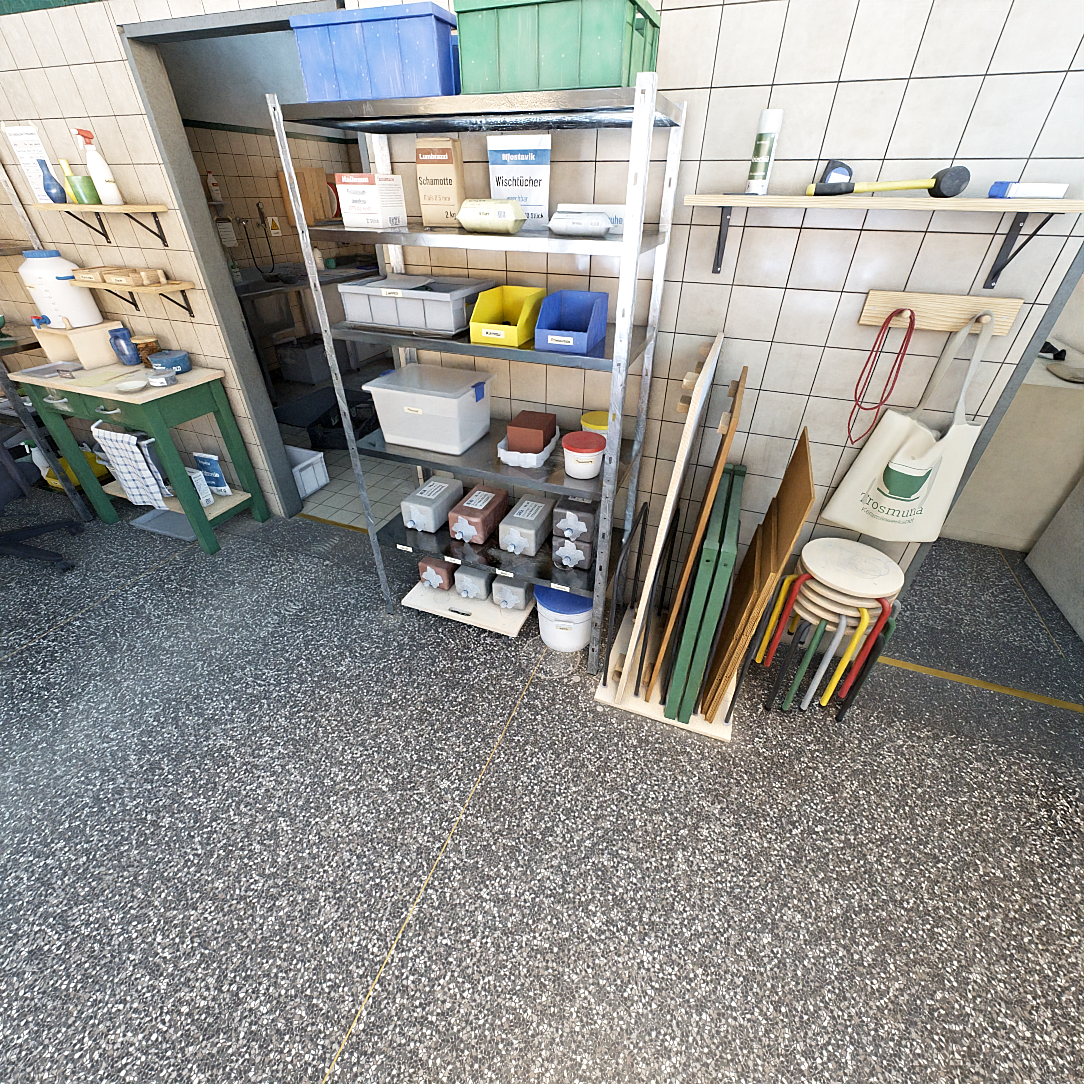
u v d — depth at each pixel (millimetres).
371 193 1433
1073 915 1367
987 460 2585
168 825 1538
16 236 2517
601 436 1639
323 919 1344
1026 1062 1134
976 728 1843
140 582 2477
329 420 3993
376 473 3446
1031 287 1299
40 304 2342
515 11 1085
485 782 1658
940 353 1440
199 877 1423
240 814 1567
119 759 1713
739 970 1264
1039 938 1324
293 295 5080
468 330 1588
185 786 1638
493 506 2042
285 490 2887
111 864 1448
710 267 1529
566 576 1865
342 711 1878
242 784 1645
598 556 1690
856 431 1627
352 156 5335
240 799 1605
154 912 1353
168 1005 1200
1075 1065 1131
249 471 2766
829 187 1186
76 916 1344
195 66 3838
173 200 2080
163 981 1236
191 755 1727
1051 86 1115
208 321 2365
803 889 1412
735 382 1555
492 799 1612
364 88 1267
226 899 1379
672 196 1427
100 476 2977
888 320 1388
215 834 1518
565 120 1445
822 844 1510
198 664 2056
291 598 2391
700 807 1597
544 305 1408
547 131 1492
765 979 1250
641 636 2149
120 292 2468
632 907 1373
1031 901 1393
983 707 1919
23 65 1994
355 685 1977
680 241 1520
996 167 1209
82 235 2358
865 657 1619
